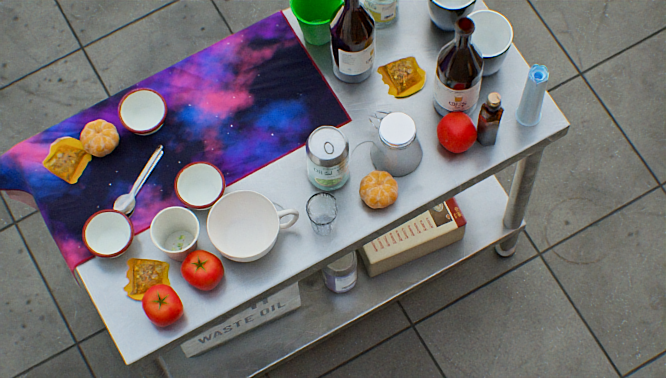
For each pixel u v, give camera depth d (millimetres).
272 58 2246
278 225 2067
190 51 2958
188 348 2468
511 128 2191
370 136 2191
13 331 2728
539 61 2930
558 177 2828
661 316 2710
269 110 2210
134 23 2987
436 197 2150
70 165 2172
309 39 2232
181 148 2189
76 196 2161
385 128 2088
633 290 2731
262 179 2167
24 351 2711
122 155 2186
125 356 2062
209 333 2448
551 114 2198
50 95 2925
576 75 2916
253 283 2102
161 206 2152
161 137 2197
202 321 2080
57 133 2202
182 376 2521
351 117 2204
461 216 2532
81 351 2709
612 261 2756
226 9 2995
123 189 2164
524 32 2957
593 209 2799
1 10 3008
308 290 2579
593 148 2851
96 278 2110
